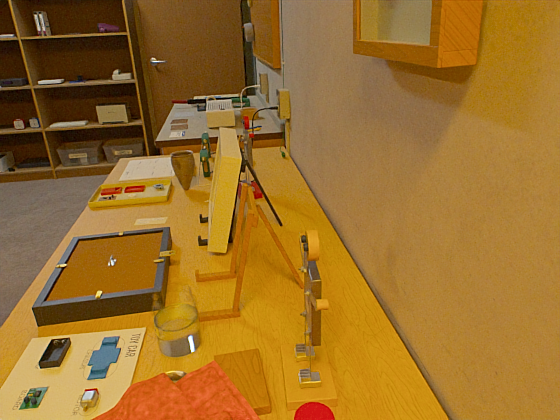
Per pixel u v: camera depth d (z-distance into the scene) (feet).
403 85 2.161
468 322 1.750
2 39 11.440
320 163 4.214
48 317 2.638
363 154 2.884
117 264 3.080
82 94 13.435
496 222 1.505
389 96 2.352
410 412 1.964
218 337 2.497
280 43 6.058
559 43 1.155
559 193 1.205
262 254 3.388
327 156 3.900
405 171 2.233
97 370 2.235
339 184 3.573
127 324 2.640
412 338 2.340
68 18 12.557
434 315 2.051
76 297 2.712
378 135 2.573
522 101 1.319
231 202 3.189
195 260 3.341
